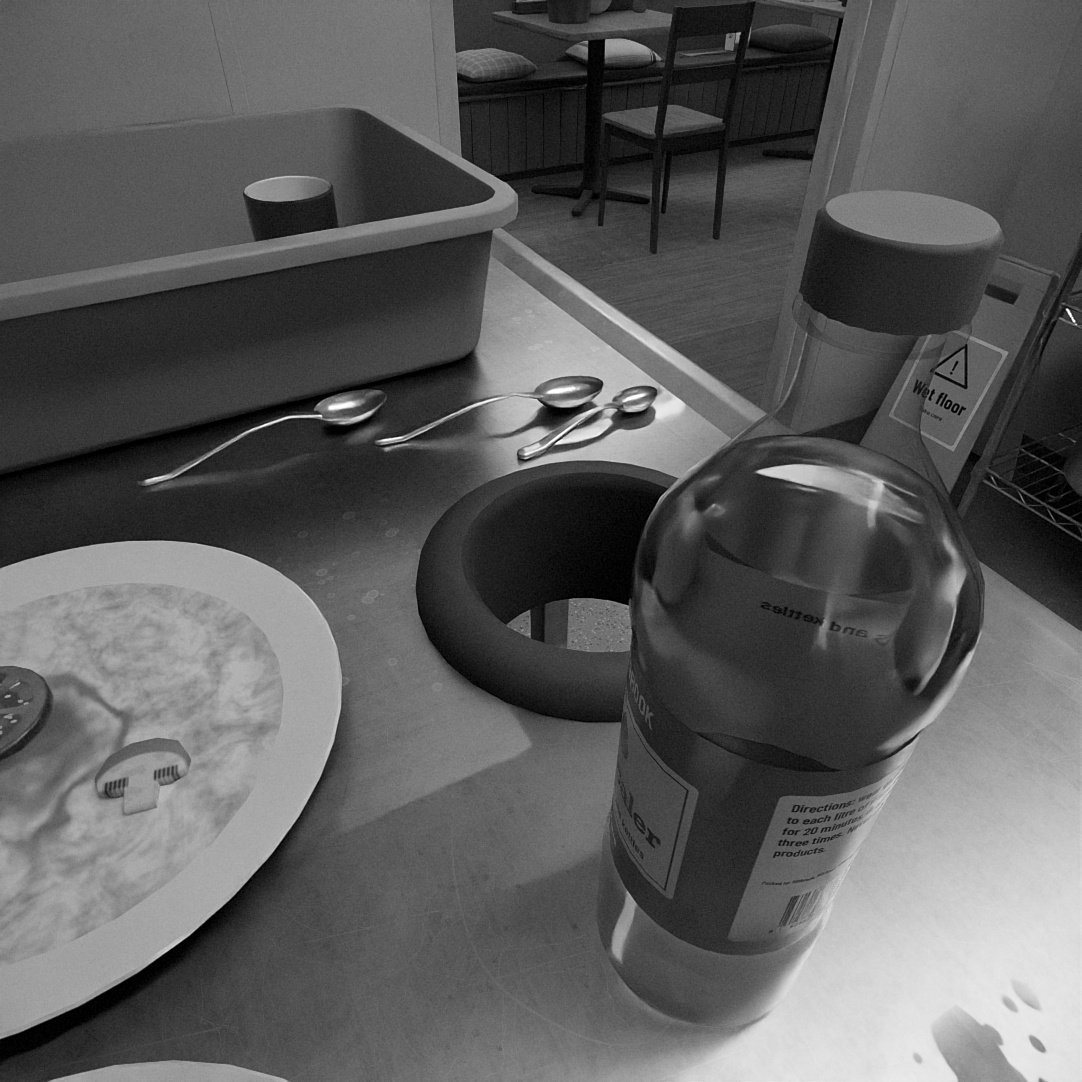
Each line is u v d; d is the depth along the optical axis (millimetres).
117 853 328
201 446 573
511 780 364
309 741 359
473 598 425
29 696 381
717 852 208
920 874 331
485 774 366
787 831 194
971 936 312
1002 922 316
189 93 1001
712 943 240
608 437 586
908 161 1680
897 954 306
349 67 1070
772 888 214
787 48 4346
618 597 577
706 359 2595
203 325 534
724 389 620
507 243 862
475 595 431
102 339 507
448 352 653
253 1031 284
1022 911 319
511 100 3816
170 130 753
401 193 763
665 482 508
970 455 2175
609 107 4079
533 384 646
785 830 194
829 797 185
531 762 371
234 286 527
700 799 198
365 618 442
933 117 1641
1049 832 346
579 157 4161
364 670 413
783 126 4675
